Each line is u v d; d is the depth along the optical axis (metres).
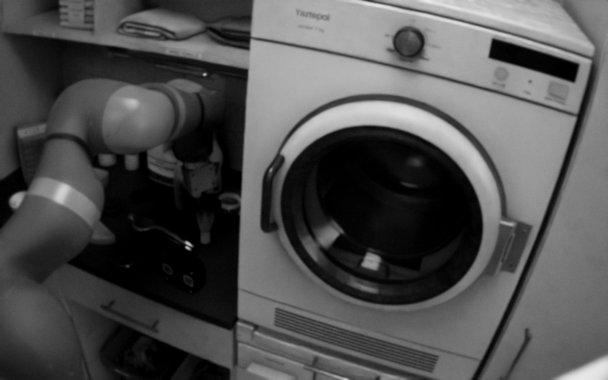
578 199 0.872
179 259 1.405
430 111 0.913
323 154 0.985
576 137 0.860
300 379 1.342
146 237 1.566
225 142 1.818
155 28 1.385
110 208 1.604
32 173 1.670
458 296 1.062
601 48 0.768
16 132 1.761
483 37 0.808
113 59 1.815
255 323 1.302
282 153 1.004
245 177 1.101
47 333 0.658
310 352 1.275
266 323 1.288
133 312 1.463
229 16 1.450
